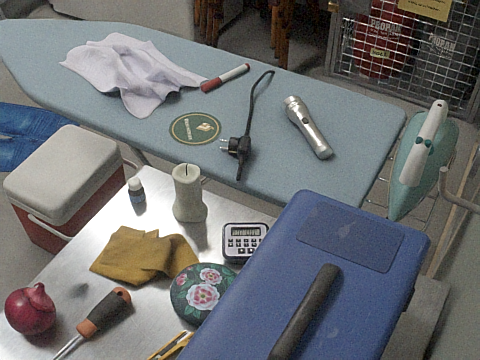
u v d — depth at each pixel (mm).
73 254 884
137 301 822
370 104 1212
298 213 746
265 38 3002
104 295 826
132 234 917
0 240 1911
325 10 3027
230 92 1232
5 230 1949
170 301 825
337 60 2660
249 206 2093
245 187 1027
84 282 843
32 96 1218
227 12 2987
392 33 2510
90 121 1151
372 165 1067
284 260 686
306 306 614
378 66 2654
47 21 1463
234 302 636
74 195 1691
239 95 1225
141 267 851
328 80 2721
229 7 2985
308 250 698
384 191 2164
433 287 850
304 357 581
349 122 1164
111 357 743
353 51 2721
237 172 1021
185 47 1368
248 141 1061
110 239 904
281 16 2417
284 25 2499
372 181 1040
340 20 2503
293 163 1067
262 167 1057
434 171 1015
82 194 1730
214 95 1223
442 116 1007
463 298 651
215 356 580
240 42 2965
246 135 1116
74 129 1907
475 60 2433
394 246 701
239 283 657
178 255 892
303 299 623
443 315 775
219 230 937
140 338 771
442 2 2200
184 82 1220
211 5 2624
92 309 779
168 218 954
